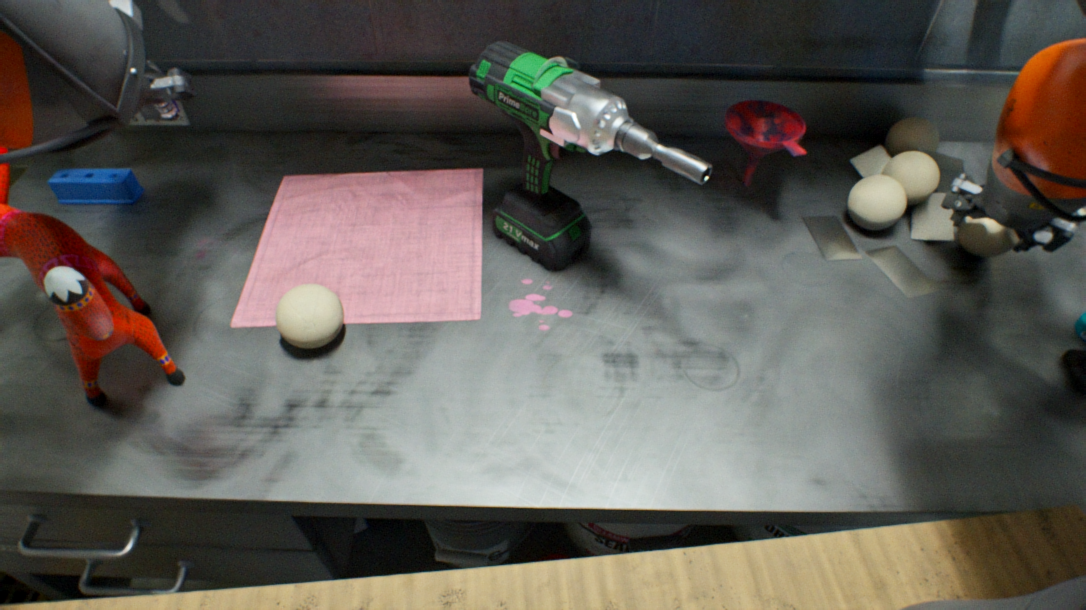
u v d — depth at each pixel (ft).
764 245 2.787
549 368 2.330
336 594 1.682
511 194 2.659
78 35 1.468
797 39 3.045
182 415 2.187
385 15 3.004
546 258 2.631
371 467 2.057
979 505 1.965
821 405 2.221
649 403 2.227
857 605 1.662
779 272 2.673
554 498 1.987
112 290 2.594
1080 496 1.982
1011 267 2.699
